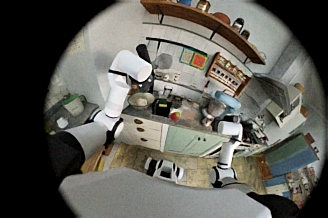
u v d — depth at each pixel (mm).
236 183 175
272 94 513
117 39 168
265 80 414
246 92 786
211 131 642
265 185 1164
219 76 653
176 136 755
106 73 263
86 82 192
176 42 416
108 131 163
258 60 343
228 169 285
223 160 290
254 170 1586
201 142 841
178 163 1166
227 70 559
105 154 603
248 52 343
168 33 339
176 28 304
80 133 59
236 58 479
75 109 176
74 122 173
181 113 653
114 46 189
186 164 1200
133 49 370
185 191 56
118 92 153
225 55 483
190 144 887
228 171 271
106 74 268
